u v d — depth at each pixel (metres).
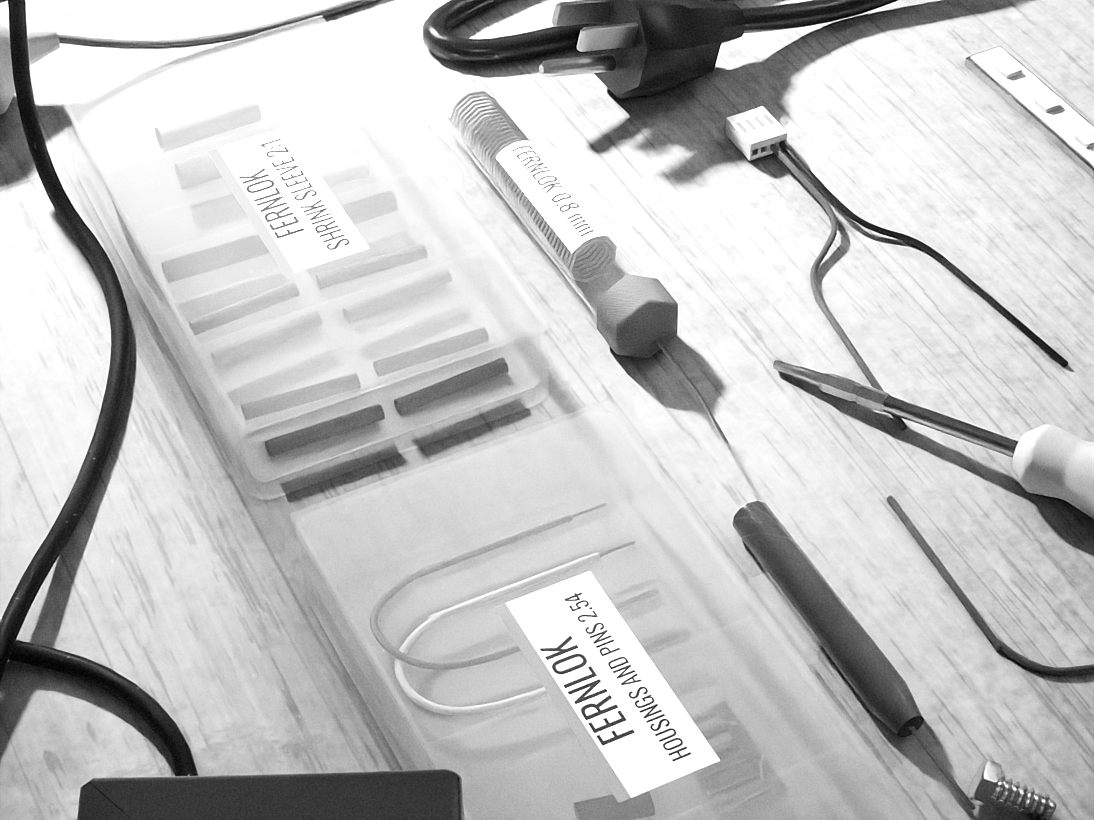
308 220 0.489
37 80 0.570
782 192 0.531
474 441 0.472
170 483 0.464
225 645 0.433
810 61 0.570
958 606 0.437
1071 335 0.493
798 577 0.433
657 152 0.543
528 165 0.516
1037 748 0.411
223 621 0.437
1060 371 0.485
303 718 0.419
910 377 0.484
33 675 0.427
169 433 0.475
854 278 0.508
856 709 0.419
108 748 0.414
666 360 0.489
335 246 0.482
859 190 0.531
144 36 0.583
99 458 0.465
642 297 0.480
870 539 0.450
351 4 0.588
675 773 0.380
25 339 0.497
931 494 0.459
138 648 0.432
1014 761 0.409
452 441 0.472
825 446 0.470
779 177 0.535
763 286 0.506
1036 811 0.396
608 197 0.530
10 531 0.455
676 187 0.533
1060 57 0.571
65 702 0.422
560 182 0.512
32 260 0.517
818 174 0.536
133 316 0.502
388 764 0.411
